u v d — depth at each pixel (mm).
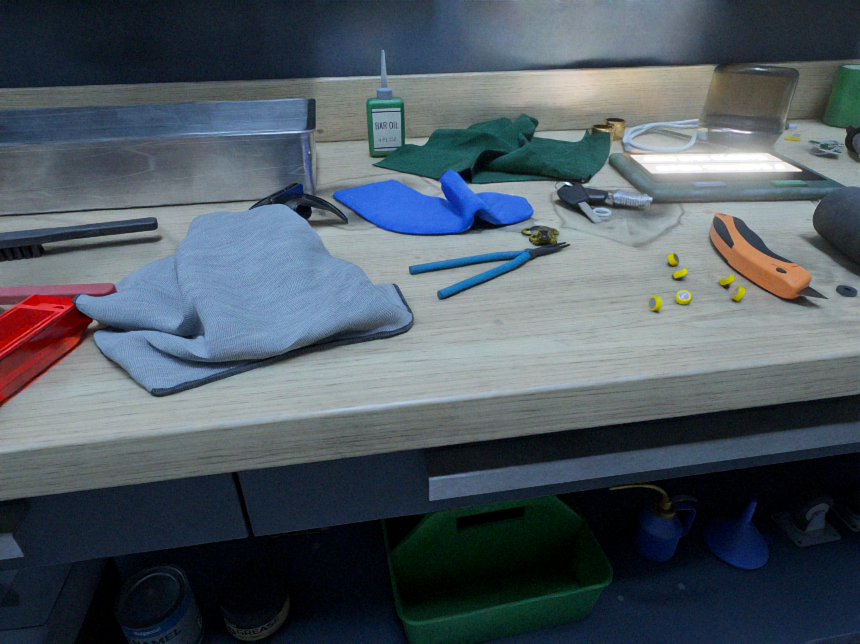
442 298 493
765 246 535
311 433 376
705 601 1002
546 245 576
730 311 474
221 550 1099
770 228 625
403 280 527
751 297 494
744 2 972
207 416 367
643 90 1001
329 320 419
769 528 1132
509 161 781
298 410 371
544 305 485
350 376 402
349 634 957
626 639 946
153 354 404
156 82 890
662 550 1049
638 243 594
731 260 540
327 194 732
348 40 903
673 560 1072
